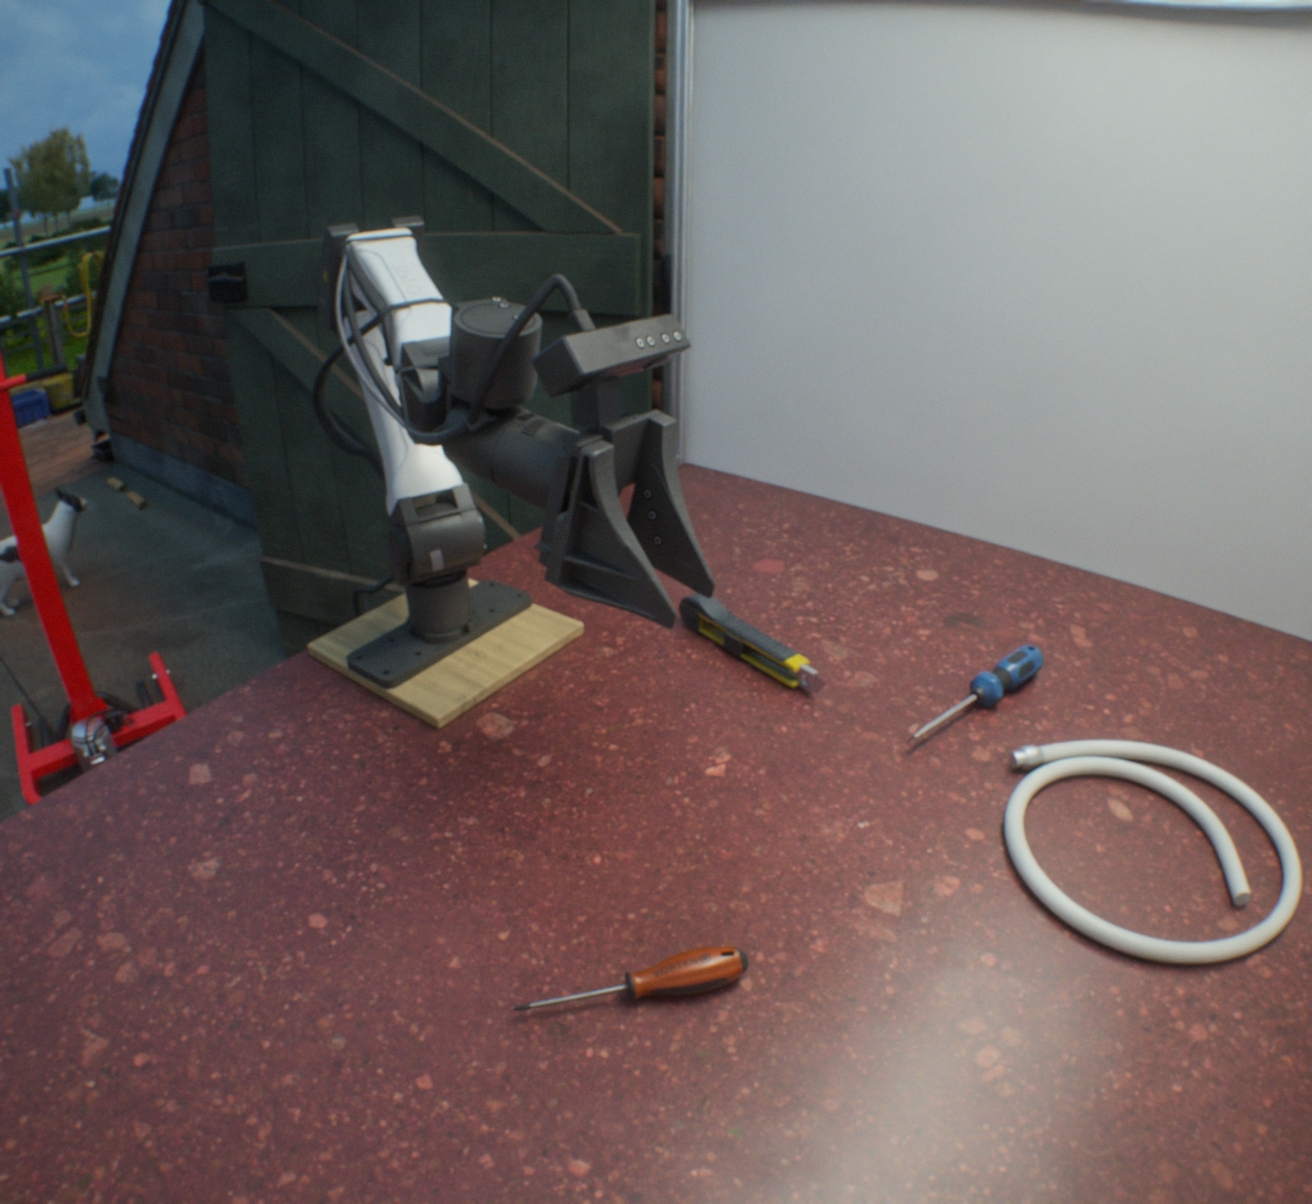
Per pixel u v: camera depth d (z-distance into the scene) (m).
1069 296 0.896
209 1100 0.402
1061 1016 0.469
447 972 0.509
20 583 2.545
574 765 0.696
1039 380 0.959
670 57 1.278
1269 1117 0.381
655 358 0.532
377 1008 0.479
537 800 0.658
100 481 3.423
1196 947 0.487
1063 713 0.755
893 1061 0.452
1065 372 0.936
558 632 0.853
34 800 1.503
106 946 0.489
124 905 0.525
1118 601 0.946
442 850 0.606
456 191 1.431
